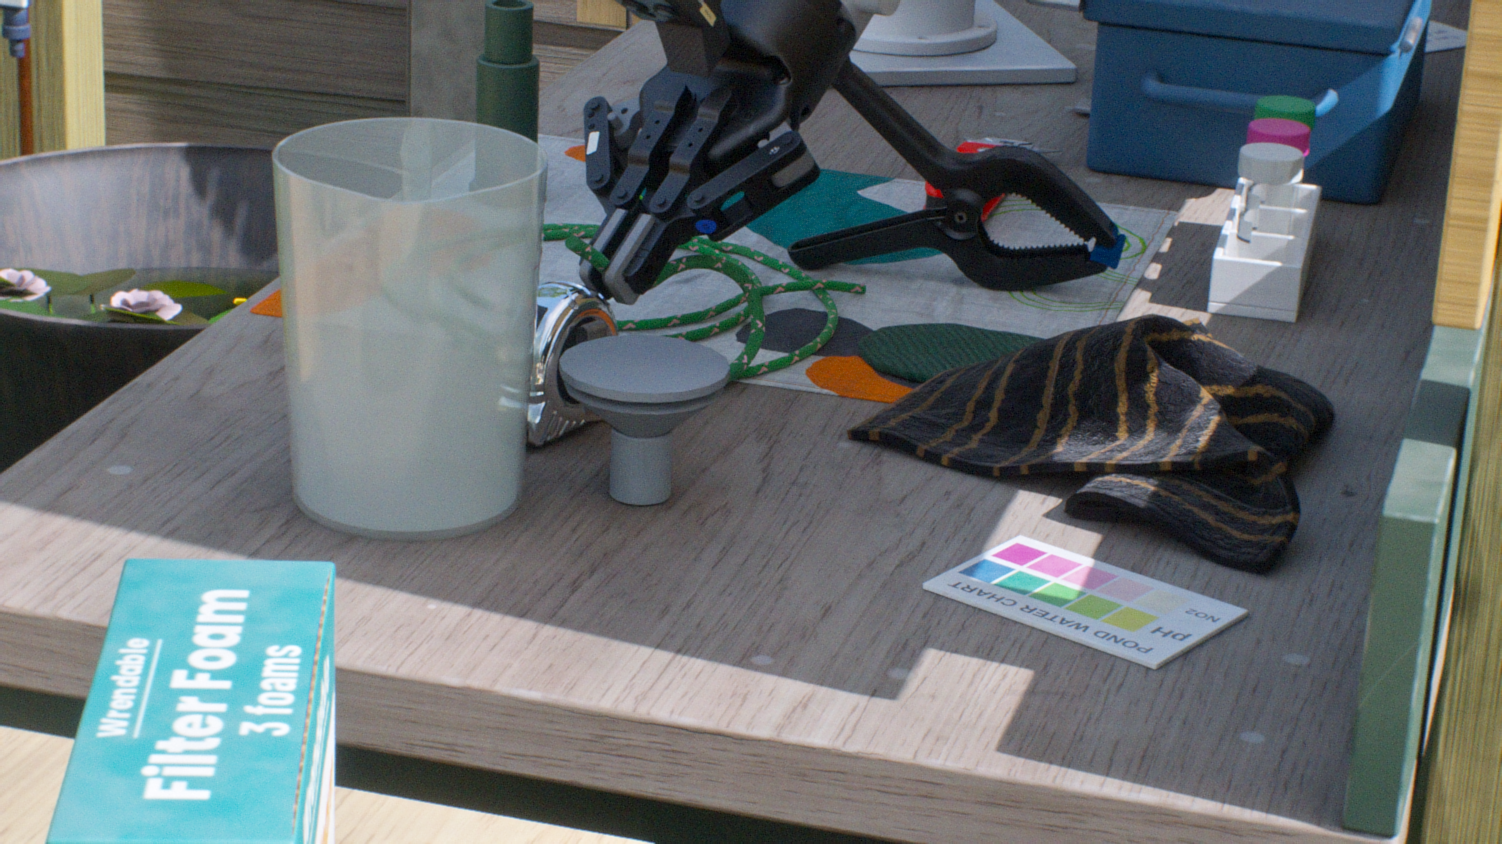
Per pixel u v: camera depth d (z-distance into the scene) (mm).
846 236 1692
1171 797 1148
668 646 1247
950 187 1653
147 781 714
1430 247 1777
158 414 1452
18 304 3239
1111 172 1880
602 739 1200
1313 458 1467
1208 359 1443
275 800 709
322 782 791
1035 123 1978
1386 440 1493
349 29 3774
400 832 1097
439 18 3690
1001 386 1478
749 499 1390
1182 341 1446
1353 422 1513
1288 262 1684
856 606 1290
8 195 3503
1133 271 1709
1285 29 1819
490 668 1221
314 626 794
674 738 1192
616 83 2020
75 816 698
